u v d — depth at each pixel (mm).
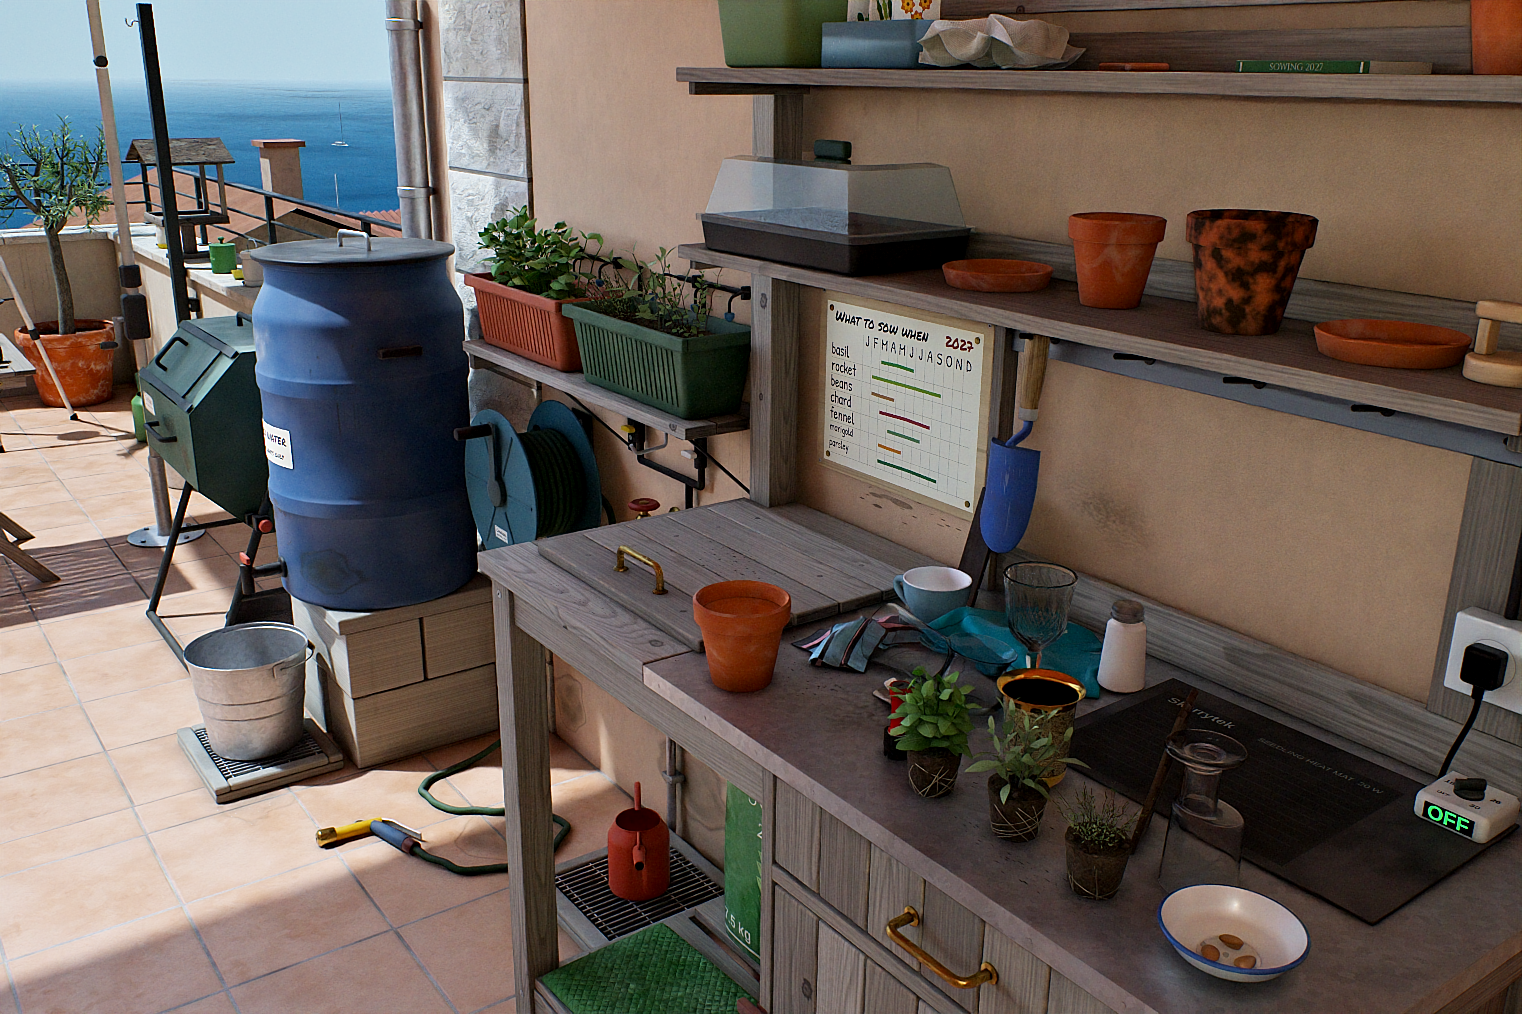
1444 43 1308
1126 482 1769
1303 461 1551
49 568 4511
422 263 3014
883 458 2154
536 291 2793
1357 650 1538
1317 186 1476
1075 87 1396
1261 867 1278
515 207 3055
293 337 2951
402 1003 2437
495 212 3120
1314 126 1467
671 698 1655
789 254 1853
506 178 3086
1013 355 1852
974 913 1277
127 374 7114
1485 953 1158
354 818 3034
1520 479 1320
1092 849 1208
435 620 3253
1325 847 1305
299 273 2936
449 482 3174
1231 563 1657
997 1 1750
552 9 2784
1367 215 1436
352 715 3204
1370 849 1302
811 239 1804
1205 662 1672
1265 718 1559
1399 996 1103
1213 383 1587
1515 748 1371
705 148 2422
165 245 6205
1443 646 1415
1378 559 1496
